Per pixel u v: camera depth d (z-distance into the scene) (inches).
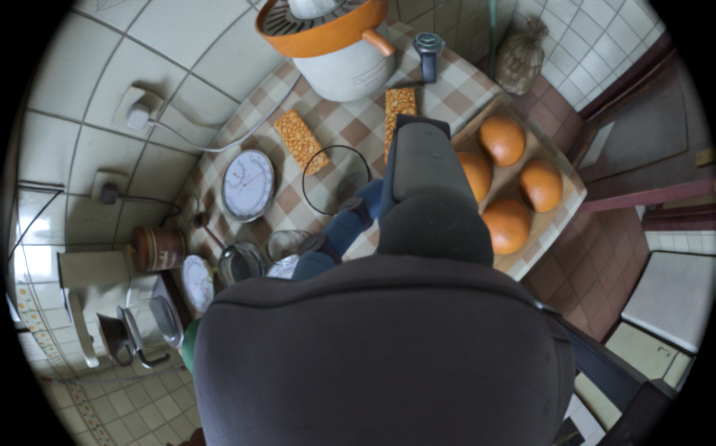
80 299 6.42
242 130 14.36
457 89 10.84
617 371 6.65
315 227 12.61
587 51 16.83
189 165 15.21
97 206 8.71
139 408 18.33
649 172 6.78
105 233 10.58
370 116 12.04
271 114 13.75
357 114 12.23
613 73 14.36
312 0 5.80
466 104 10.72
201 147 13.78
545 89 33.25
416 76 11.44
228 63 11.01
